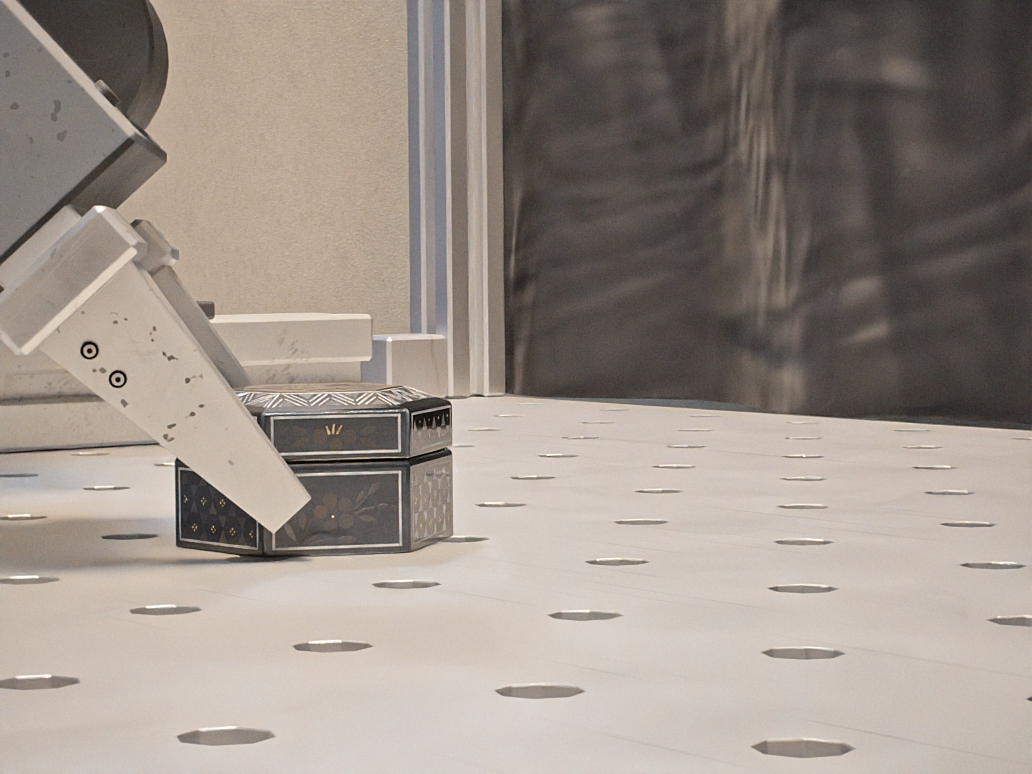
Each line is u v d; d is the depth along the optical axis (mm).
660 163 1034
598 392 1048
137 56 508
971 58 887
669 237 1033
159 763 302
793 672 364
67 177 489
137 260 493
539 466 717
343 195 1367
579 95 1046
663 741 313
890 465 710
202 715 334
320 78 1381
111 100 498
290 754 307
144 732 322
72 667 374
